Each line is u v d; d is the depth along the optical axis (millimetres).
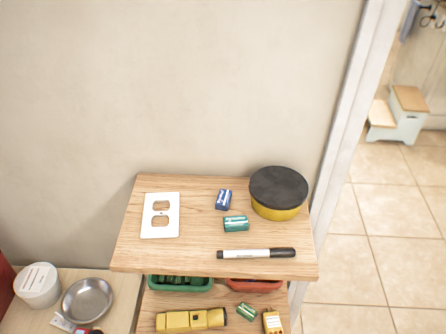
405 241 2205
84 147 768
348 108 659
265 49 607
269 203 682
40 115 716
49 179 837
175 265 639
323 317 1849
